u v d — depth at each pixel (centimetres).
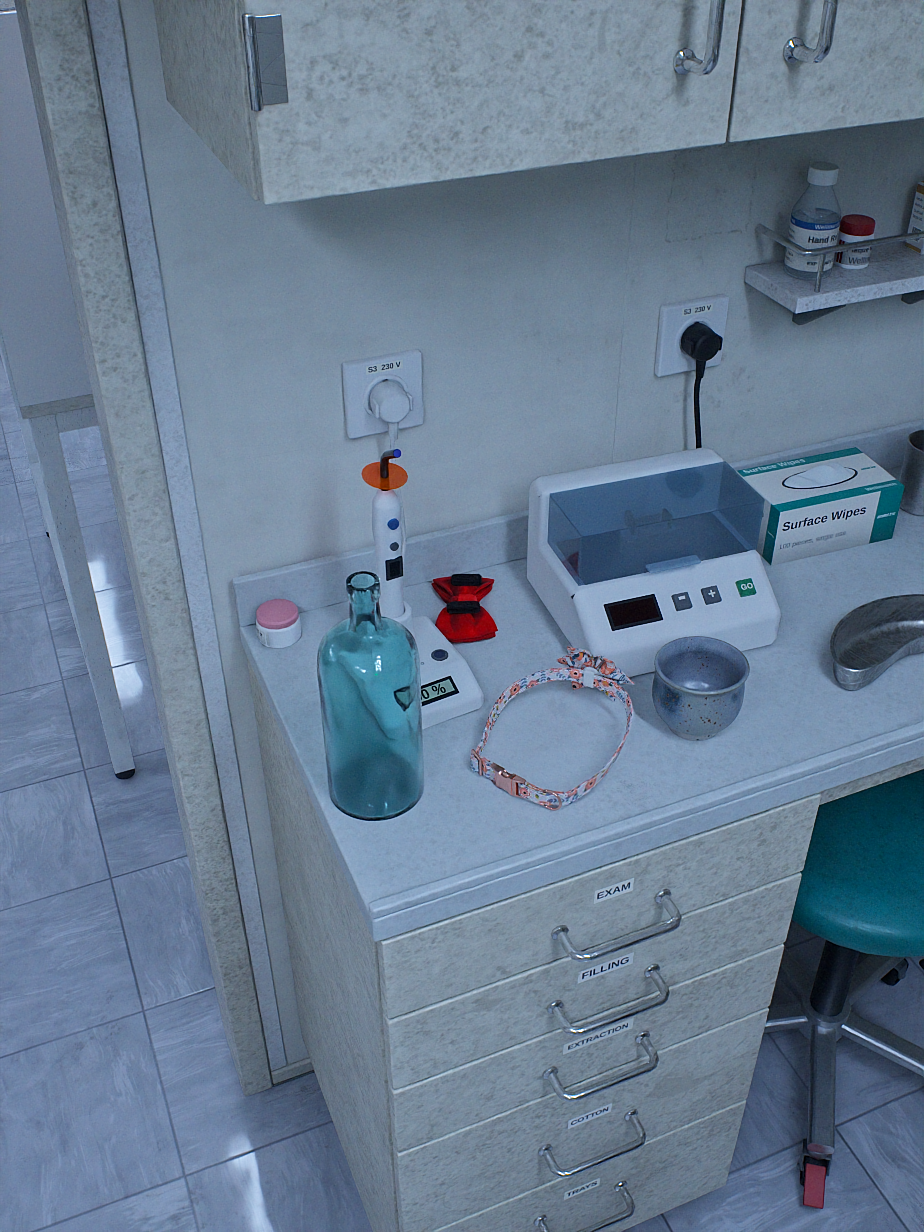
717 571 128.9
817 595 138.7
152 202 107.4
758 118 90.9
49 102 98.6
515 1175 137.4
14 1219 169.7
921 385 158.0
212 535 128.8
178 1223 169.3
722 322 138.1
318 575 134.5
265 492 128.5
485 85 81.4
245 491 127.4
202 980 202.0
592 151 87.1
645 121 87.4
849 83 92.3
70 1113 182.7
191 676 136.5
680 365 139.1
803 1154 170.7
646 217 127.9
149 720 253.9
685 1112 145.3
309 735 120.4
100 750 246.6
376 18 76.2
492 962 112.2
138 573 126.7
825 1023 180.1
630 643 124.2
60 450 196.8
